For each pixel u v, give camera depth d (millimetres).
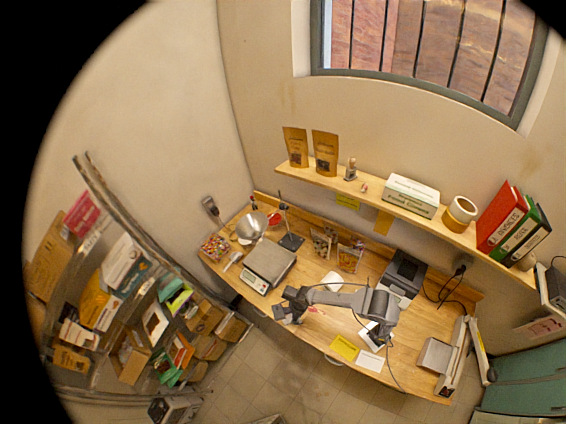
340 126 623
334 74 529
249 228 764
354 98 503
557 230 350
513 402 656
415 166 599
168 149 570
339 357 735
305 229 1162
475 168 464
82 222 185
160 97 368
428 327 810
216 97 628
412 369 693
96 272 319
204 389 1146
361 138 625
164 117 452
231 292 1566
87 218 203
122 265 383
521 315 734
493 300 821
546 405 338
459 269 771
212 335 1151
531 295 607
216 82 563
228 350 1422
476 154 428
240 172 1103
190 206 862
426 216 576
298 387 1291
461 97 379
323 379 1346
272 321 1636
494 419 682
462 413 1039
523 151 307
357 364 715
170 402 684
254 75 543
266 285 874
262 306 861
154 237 698
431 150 517
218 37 355
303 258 1035
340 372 1387
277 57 443
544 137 222
